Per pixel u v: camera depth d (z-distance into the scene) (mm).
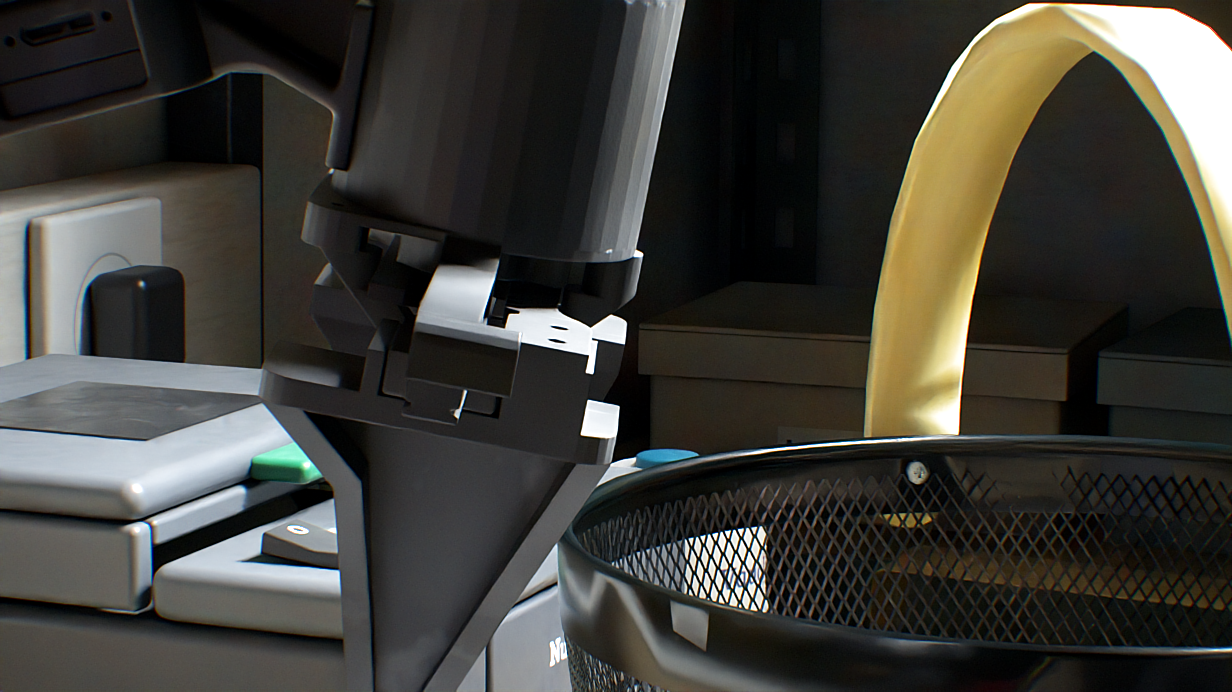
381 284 576
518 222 577
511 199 576
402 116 578
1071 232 1903
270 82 1429
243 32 585
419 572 590
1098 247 1899
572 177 578
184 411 979
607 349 639
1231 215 676
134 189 1231
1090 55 1884
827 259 1960
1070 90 1892
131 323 1174
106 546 879
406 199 579
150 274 1182
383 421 553
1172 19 750
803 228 1956
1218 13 1854
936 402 907
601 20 573
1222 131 695
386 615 593
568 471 569
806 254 1958
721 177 1977
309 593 859
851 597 1502
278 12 596
